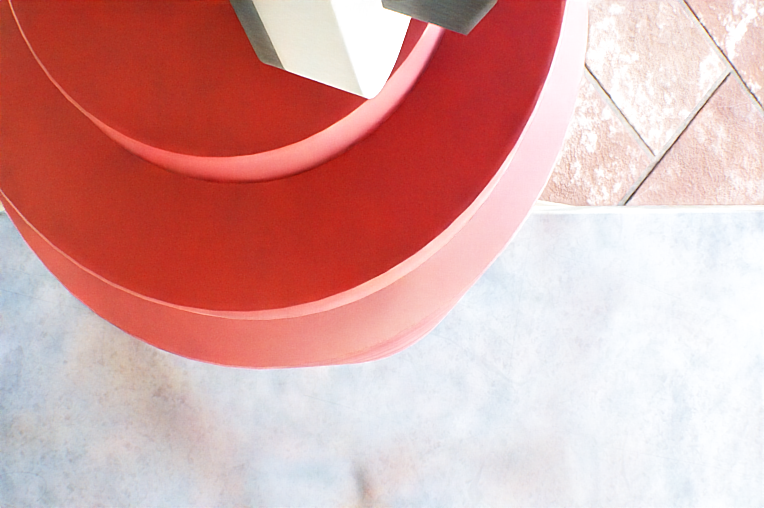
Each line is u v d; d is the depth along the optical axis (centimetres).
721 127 150.1
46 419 47.5
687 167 149.3
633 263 52.8
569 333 52.3
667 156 148.6
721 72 149.7
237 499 49.4
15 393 47.2
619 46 146.4
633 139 147.6
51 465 47.7
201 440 49.0
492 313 51.4
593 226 52.2
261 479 49.6
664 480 53.8
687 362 53.7
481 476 51.8
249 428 49.4
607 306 52.6
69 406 47.7
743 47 150.2
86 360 47.8
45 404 47.5
